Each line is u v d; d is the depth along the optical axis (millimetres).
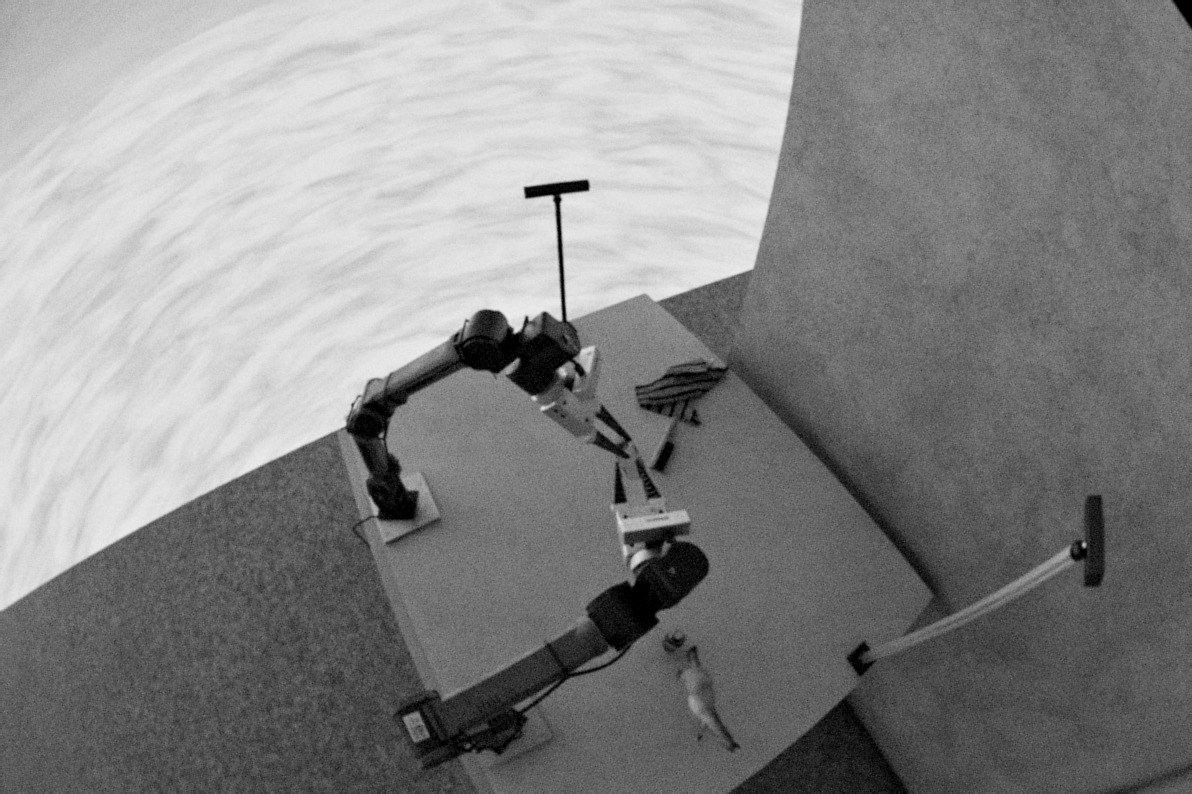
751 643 847
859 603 868
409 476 1128
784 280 1047
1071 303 395
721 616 891
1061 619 494
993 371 600
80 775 862
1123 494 348
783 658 817
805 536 988
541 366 628
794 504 1044
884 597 866
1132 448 323
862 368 927
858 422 999
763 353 1244
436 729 412
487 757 717
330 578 1826
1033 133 328
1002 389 590
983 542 709
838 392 1029
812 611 873
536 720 766
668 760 710
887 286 772
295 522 2003
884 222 708
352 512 2038
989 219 492
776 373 1227
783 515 1028
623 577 963
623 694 804
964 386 676
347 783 1261
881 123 594
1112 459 370
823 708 733
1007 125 366
